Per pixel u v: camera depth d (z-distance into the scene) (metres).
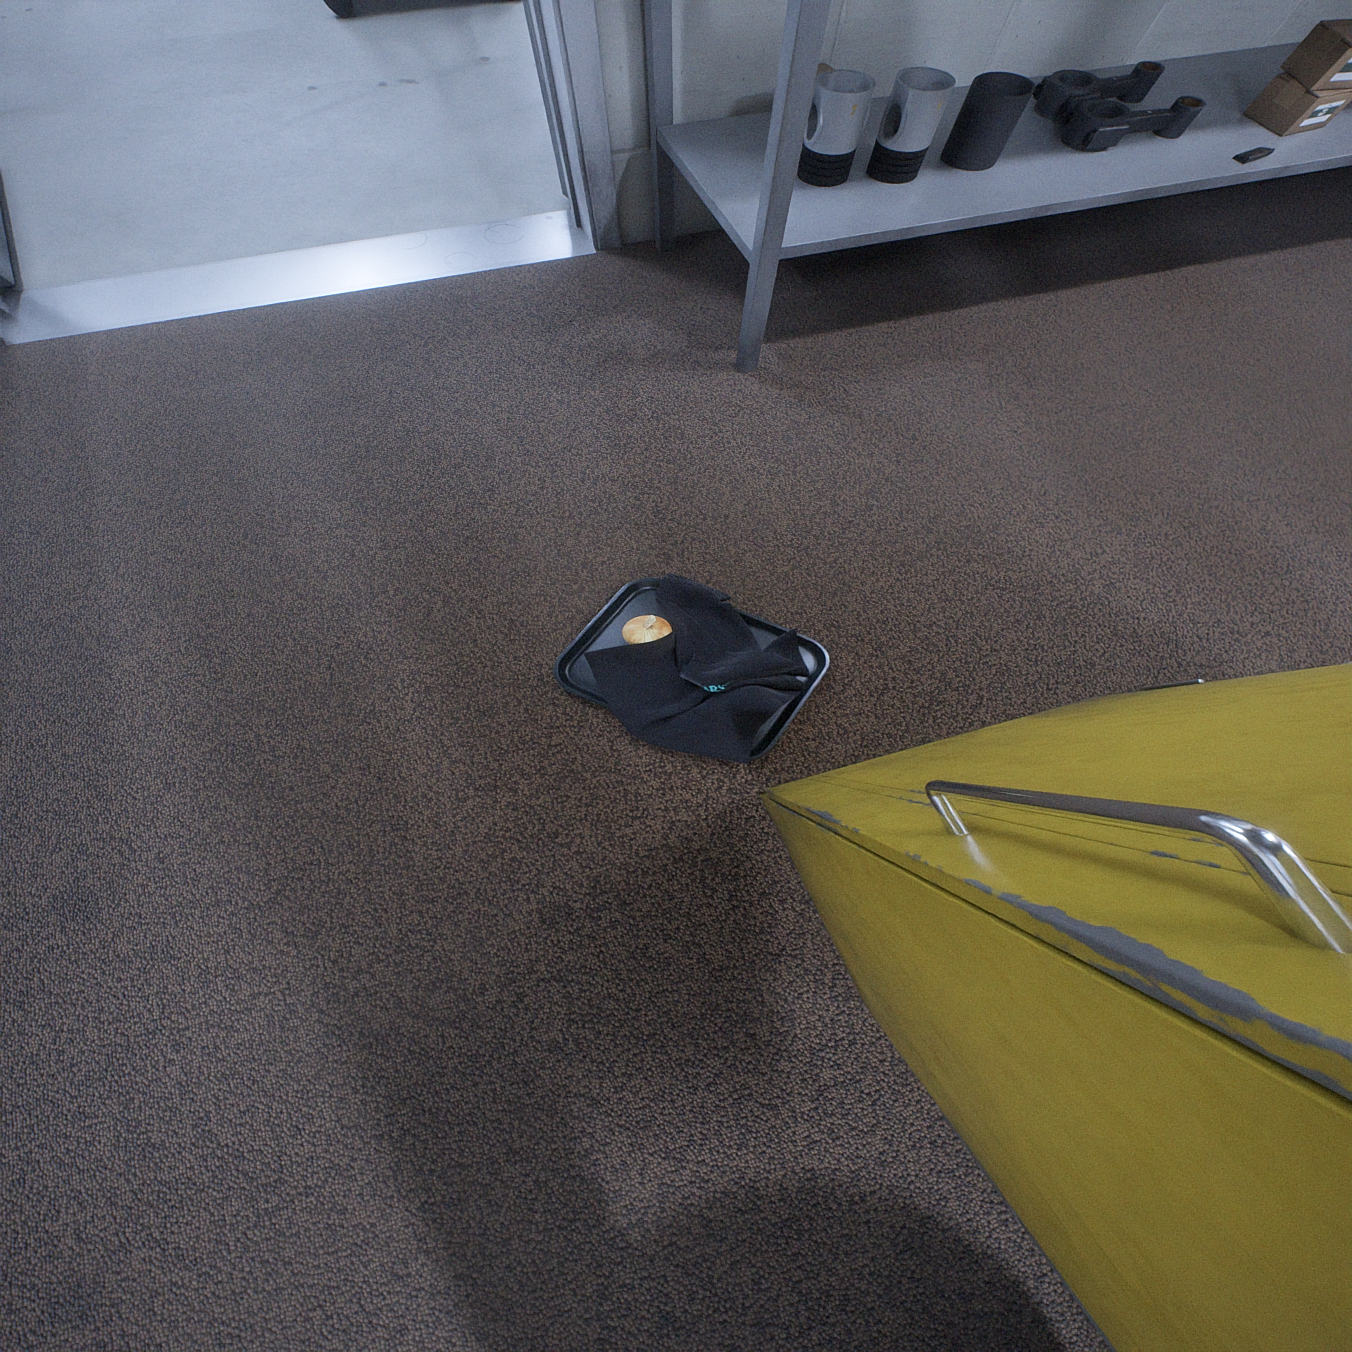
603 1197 0.487
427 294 0.912
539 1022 0.535
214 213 0.982
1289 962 0.091
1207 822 0.104
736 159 0.741
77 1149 0.493
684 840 0.600
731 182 0.722
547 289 0.922
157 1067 0.516
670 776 0.625
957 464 0.800
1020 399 0.849
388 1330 0.453
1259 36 0.904
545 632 0.689
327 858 0.587
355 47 1.199
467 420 0.814
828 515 0.762
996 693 0.670
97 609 0.690
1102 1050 0.129
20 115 1.082
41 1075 0.512
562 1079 0.519
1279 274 0.971
